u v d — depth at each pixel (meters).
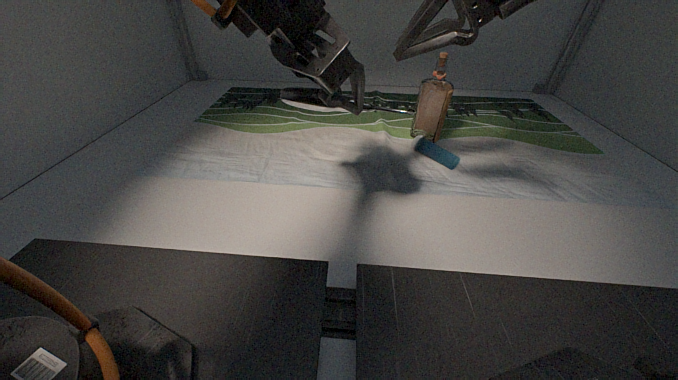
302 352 0.247
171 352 0.238
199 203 0.475
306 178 0.535
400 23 0.869
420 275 0.312
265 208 0.467
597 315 0.278
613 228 0.439
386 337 0.258
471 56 0.910
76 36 0.589
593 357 0.239
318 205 0.475
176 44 0.922
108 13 0.662
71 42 0.579
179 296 0.288
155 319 0.269
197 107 0.812
